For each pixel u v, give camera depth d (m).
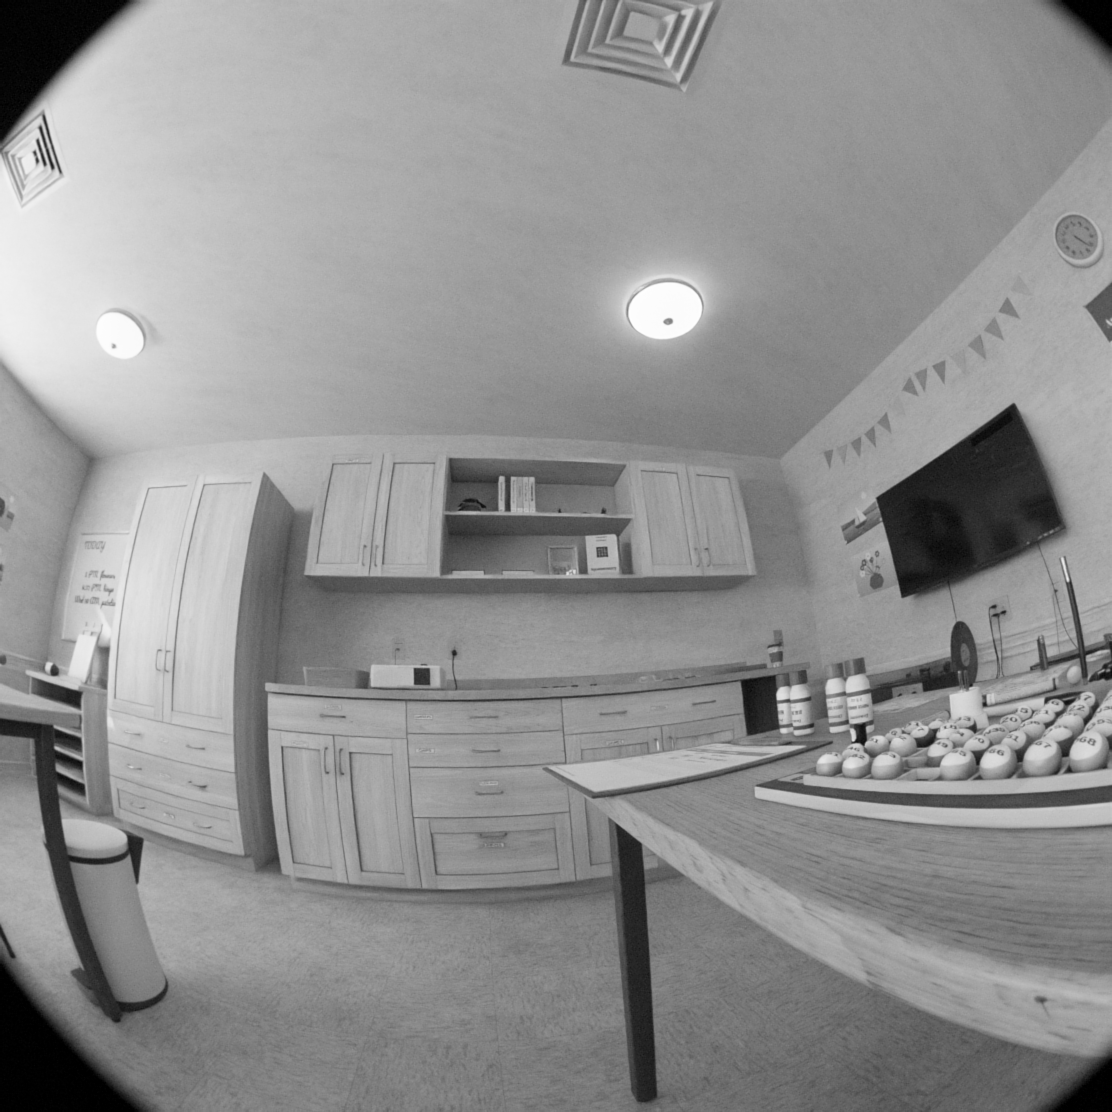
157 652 1.324
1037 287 1.009
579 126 0.974
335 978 0.677
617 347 2.046
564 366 2.152
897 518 1.930
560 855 1.449
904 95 0.659
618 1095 0.378
